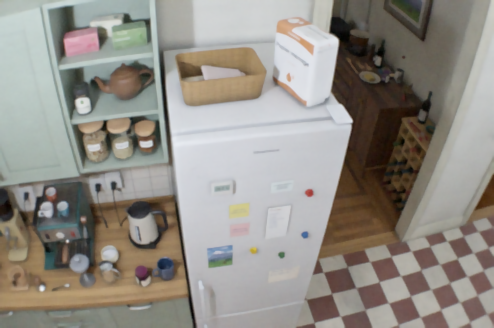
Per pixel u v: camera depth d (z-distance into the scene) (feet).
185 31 5.686
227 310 6.789
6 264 6.369
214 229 5.242
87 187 7.143
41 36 4.113
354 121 12.424
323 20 5.983
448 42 9.454
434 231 10.996
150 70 5.450
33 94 4.592
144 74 5.919
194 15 5.551
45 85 4.536
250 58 5.133
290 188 5.030
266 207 5.175
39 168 5.330
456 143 8.699
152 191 7.563
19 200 6.955
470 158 9.225
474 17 6.790
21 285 6.049
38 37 4.109
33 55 4.234
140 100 5.451
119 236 7.101
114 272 6.312
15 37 4.038
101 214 7.450
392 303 9.441
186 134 4.407
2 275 6.182
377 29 12.977
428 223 10.704
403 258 10.482
